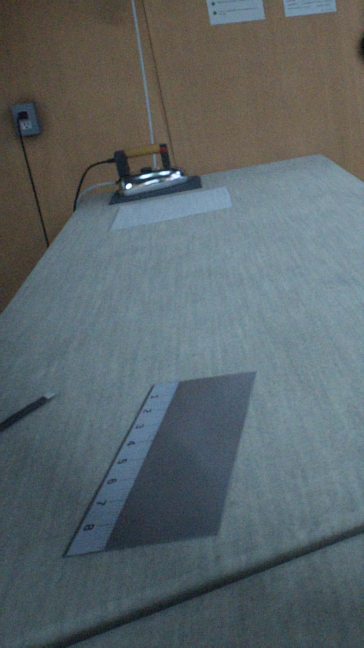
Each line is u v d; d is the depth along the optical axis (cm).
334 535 44.8
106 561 44.2
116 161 162.7
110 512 48.8
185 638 37.6
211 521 46.6
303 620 37.8
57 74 204.4
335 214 124.9
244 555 43.3
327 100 237.4
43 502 51.1
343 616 37.7
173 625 38.5
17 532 48.1
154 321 84.1
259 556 43.3
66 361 75.6
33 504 51.0
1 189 205.2
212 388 65.1
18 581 43.4
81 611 40.4
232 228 124.1
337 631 36.8
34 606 41.2
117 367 72.5
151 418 61.0
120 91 211.9
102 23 206.0
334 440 54.4
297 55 230.2
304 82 233.1
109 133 213.3
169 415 61.2
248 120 228.6
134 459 55.0
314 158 188.5
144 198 161.7
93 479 53.2
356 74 239.4
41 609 40.9
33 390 69.6
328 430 55.9
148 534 46.1
